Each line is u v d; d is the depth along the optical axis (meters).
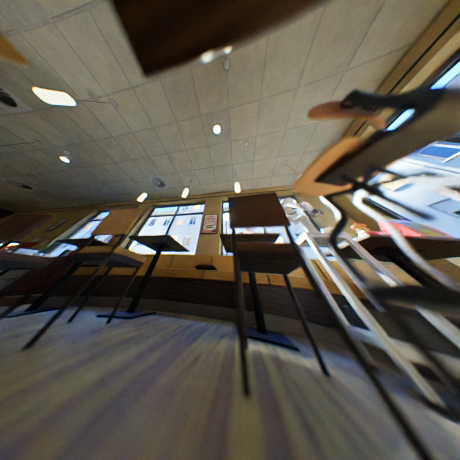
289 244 0.597
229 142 2.496
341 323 0.389
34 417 0.293
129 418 0.271
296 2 0.259
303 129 2.224
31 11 1.651
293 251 0.569
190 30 0.284
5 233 1.231
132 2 0.273
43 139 2.853
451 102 0.329
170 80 1.856
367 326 0.689
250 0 0.258
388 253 1.095
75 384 0.356
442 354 0.655
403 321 0.274
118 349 0.510
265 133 2.313
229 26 0.277
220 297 1.310
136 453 0.227
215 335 0.732
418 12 1.480
